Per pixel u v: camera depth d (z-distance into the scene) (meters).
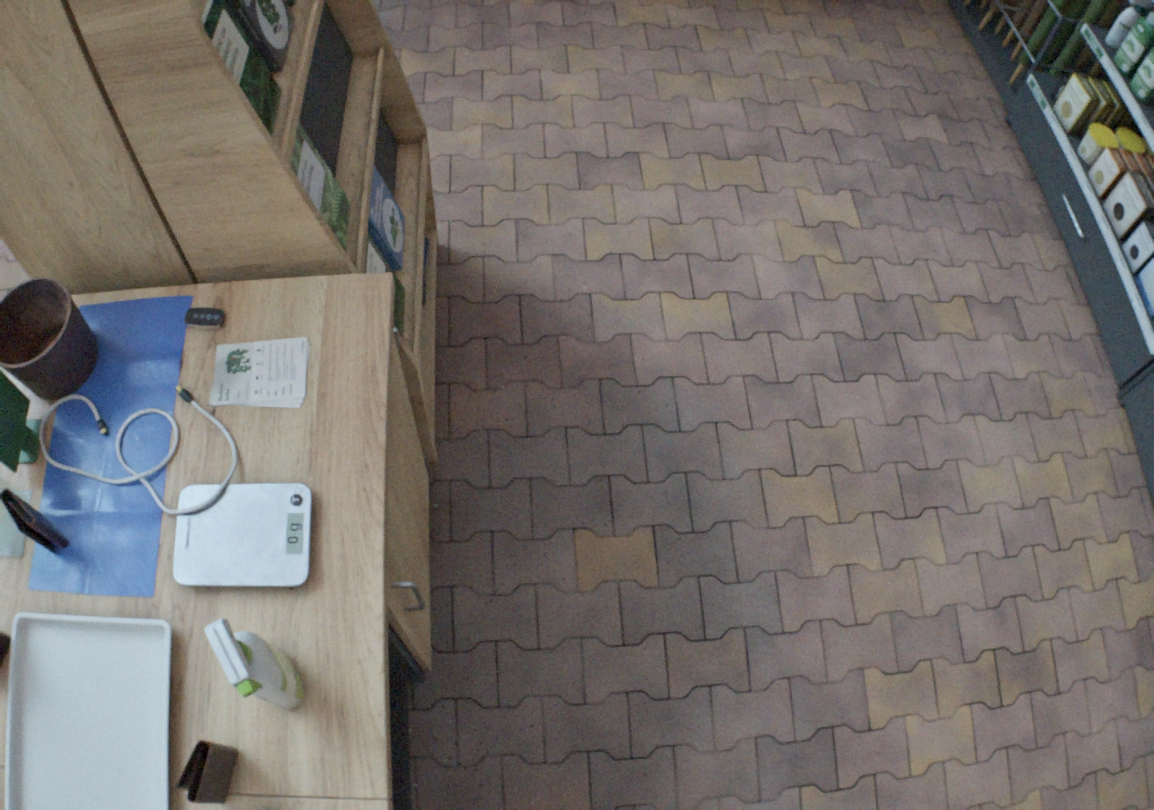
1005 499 2.217
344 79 1.704
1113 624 2.059
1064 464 2.275
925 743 1.915
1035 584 2.108
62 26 0.852
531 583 2.064
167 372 1.238
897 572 2.113
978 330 2.463
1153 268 2.136
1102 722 1.932
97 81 0.955
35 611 1.062
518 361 2.327
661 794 1.853
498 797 1.834
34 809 0.933
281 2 1.321
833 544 2.141
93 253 1.282
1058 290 2.562
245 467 1.182
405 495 1.541
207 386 1.234
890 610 2.068
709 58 2.920
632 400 2.292
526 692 1.947
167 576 1.104
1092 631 2.049
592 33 2.946
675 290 2.453
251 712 1.032
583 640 2.009
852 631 2.041
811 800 1.852
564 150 2.671
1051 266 2.606
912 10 3.194
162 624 1.050
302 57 1.305
